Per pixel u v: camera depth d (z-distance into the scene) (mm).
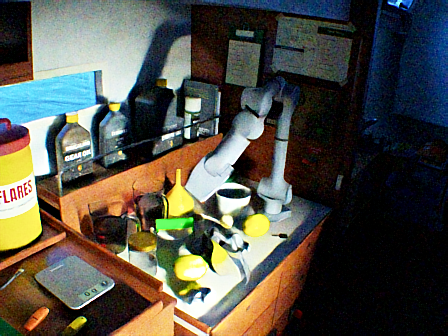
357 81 1364
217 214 1449
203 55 1717
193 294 1022
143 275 926
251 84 1606
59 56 1221
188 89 1729
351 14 1307
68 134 1199
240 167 1791
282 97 1253
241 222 1410
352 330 2092
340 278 2491
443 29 2190
